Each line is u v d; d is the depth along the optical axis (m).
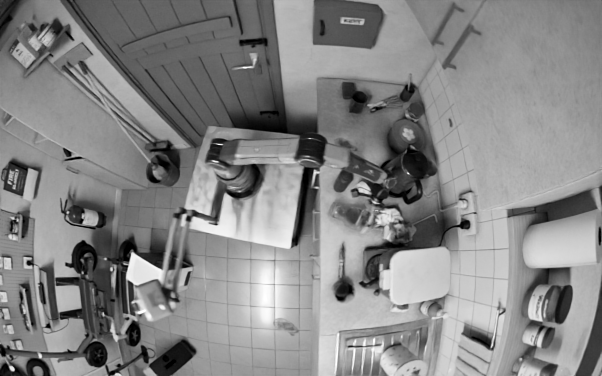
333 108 1.068
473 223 0.680
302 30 0.820
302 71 1.092
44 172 0.879
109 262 1.611
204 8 0.642
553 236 0.239
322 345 0.794
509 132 0.276
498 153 0.313
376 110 1.060
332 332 0.810
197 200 1.077
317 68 1.067
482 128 0.354
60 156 1.026
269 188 1.091
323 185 0.969
